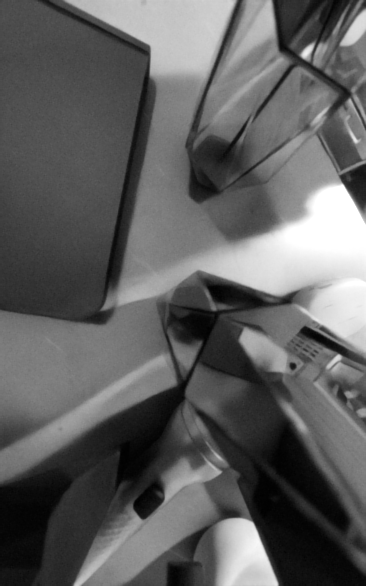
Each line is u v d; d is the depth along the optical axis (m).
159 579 0.160
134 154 0.118
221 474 0.162
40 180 0.094
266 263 0.148
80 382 0.127
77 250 0.102
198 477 0.107
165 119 0.120
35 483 0.071
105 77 0.096
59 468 0.085
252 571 0.139
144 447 0.143
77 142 0.096
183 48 0.117
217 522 0.167
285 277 0.154
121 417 0.136
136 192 0.121
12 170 0.091
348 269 0.168
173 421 0.121
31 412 0.122
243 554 0.140
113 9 0.107
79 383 0.127
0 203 0.092
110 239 0.105
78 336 0.123
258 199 0.141
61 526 0.069
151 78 0.115
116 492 0.118
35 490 0.067
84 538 0.083
